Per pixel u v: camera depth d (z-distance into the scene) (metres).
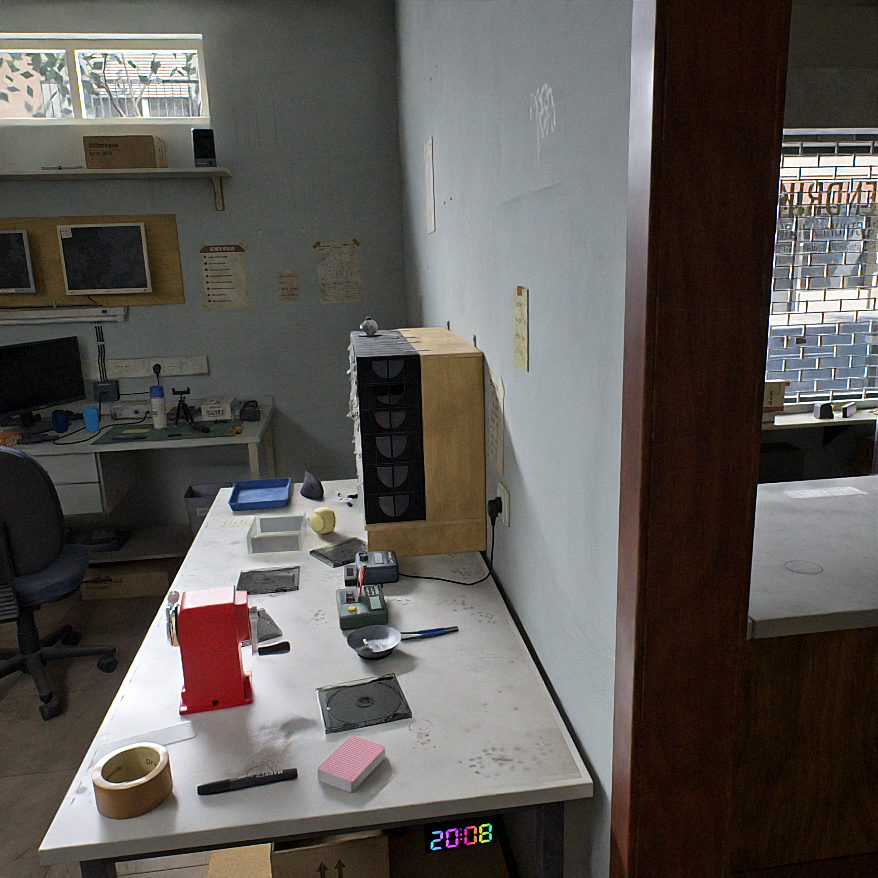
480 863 1.638
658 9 0.733
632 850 0.964
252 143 3.524
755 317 0.820
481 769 1.098
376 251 3.713
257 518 2.204
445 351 1.820
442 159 2.263
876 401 4.217
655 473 0.846
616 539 0.969
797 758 1.524
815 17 3.743
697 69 0.751
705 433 0.843
